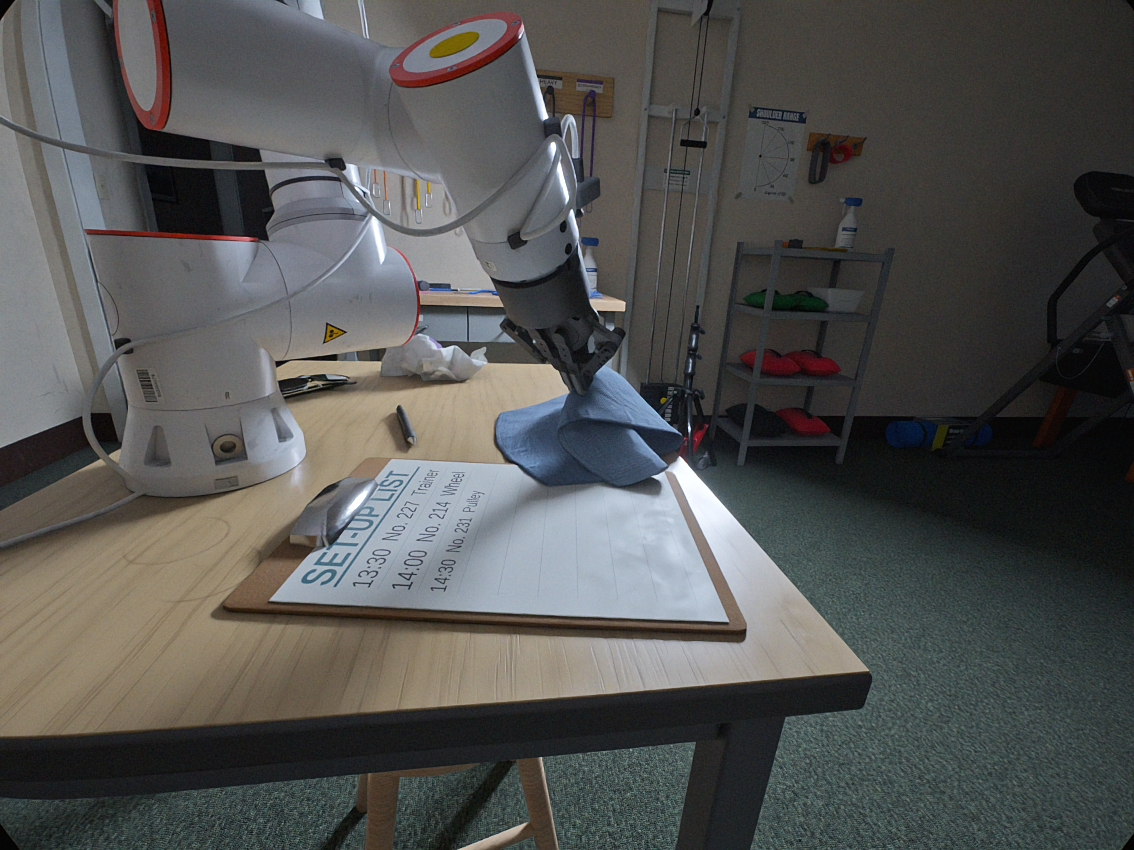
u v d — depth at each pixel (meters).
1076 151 2.551
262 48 0.251
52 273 2.097
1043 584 1.619
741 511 2.007
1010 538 1.899
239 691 0.233
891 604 1.482
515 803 0.889
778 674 0.260
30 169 1.966
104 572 0.310
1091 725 1.104
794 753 1.009
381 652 0.260
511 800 0.894
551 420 0.550
